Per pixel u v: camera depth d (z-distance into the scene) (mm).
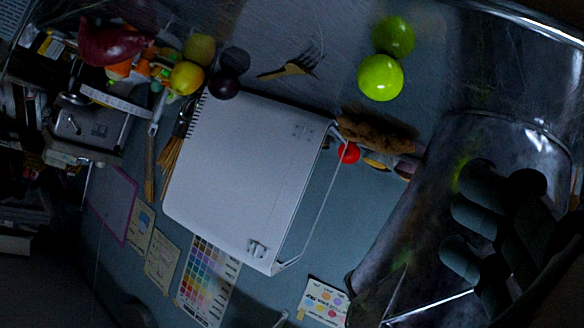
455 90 221
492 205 75
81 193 1869
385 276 236
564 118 149
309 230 739
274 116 595
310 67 335
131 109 1020
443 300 173
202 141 643
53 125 1129
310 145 564
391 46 203
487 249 183
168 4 270
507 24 109
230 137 621
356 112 467
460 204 99
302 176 561
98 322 1366
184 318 1210
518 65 135
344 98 412
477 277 90
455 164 231
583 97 112
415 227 237
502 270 83
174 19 317
